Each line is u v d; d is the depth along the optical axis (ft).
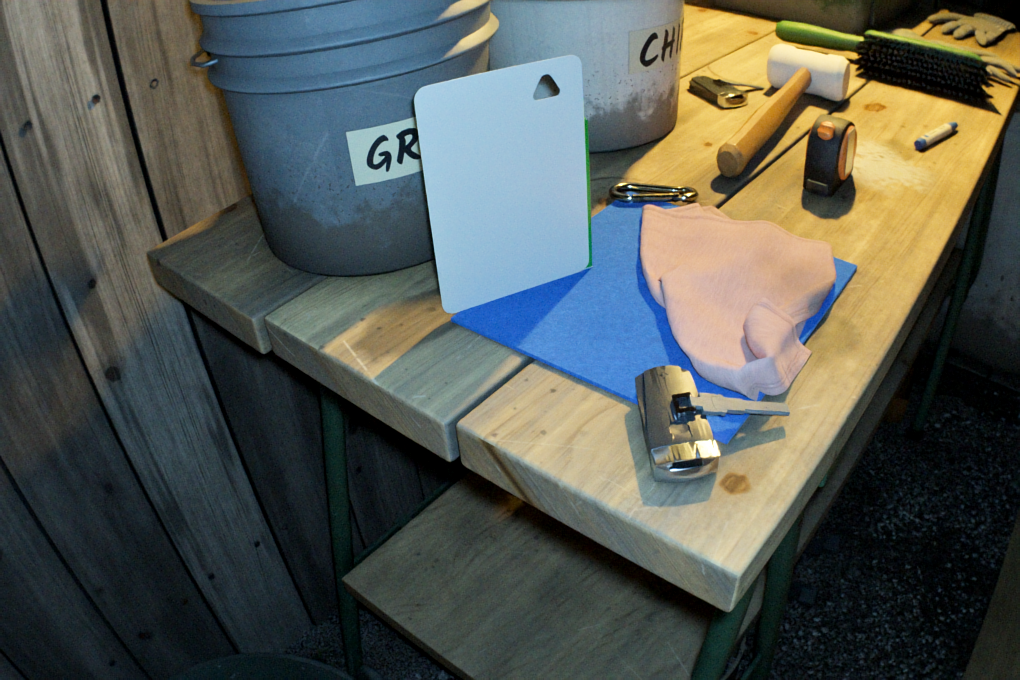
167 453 2.974
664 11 2.408
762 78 3.210
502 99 1.701
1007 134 4.448
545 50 2.430
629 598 3.151
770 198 2.328
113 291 2.562
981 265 4.974
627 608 3.112
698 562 1.338
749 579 1.364
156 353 2.792
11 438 2.387
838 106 2.968
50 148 2.187
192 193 2.682
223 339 3.016
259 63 1.755
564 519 1.556
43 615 2.672
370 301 2.040
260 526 3.513
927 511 4.456
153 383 2.823
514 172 1.812
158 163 2.527
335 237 2.050
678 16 2.495
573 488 1.489
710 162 2.548
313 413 3.545
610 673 2.873
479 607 3.179
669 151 2.632
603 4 2.304
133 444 2.830
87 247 2.423
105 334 2.590
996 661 3.500
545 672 2.904
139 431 2.835
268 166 1.975
